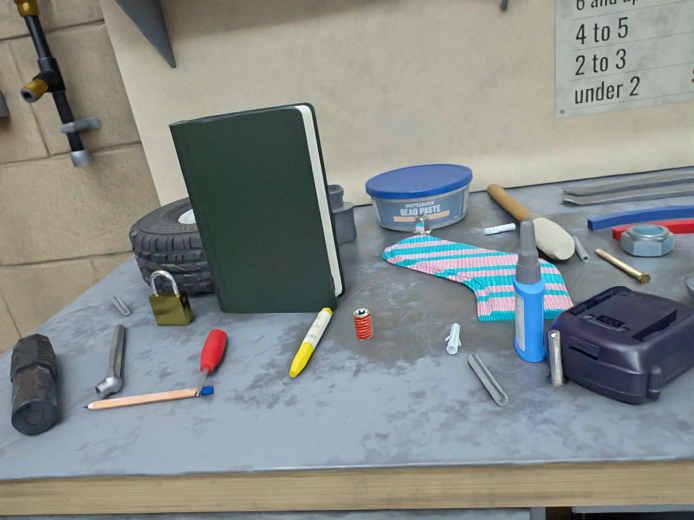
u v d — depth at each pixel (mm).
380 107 809
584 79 758
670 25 718
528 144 805
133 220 965
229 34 793
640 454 298
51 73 816
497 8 736
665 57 734
